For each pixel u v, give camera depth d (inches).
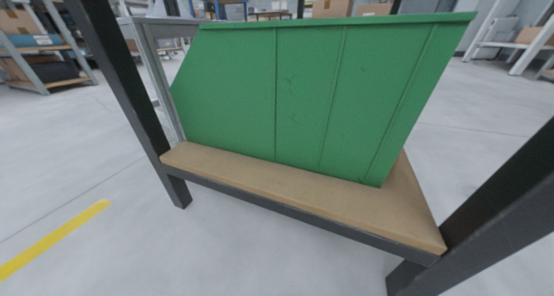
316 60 8.77
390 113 8.77
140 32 19.33
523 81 64.20
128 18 18.74
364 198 10.80
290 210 11.37
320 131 10.83
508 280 13.50
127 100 11.95
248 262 14.85
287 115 11.12
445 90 56.20
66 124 38.92
